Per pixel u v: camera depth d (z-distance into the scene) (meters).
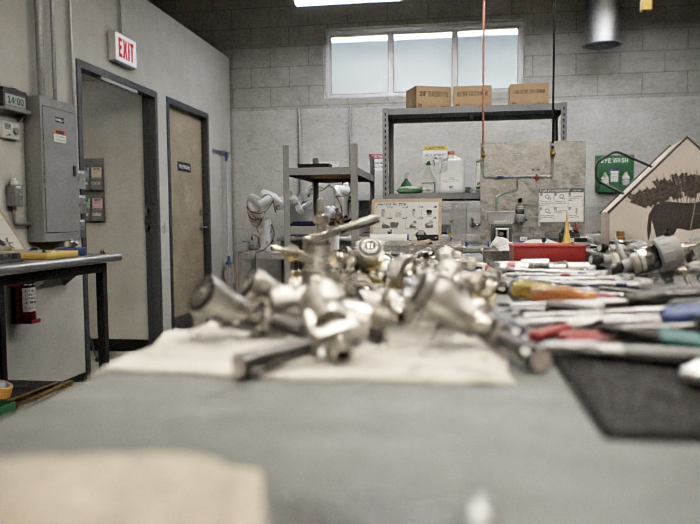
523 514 0.320
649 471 0.373
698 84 6.486
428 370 0.612
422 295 0.796
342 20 6.967
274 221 7.210
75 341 4.289
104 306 3.401
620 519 0.314
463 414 0.485
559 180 4.148
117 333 5.631
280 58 7.092
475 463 0.387
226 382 0.587
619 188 6.557
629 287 1.288
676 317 0.783
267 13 7.082
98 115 5.534
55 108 3.893
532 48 6.698
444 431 0.446
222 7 7.152
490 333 0.701
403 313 0.857
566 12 6.628
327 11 6.985
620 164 6.633
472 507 0.291
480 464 0.386
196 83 6.270
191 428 0.457
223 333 0.828
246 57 7.147
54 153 3.880
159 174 5.494
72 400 0.532
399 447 0.416
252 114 7.173
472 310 0.699
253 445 0.422
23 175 3.772
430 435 0.438
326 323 0.665
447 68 6.952
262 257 6.111
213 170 6.711
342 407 0.505
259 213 6.111
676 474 0.368
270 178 7.187
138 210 5.533
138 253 5.557
